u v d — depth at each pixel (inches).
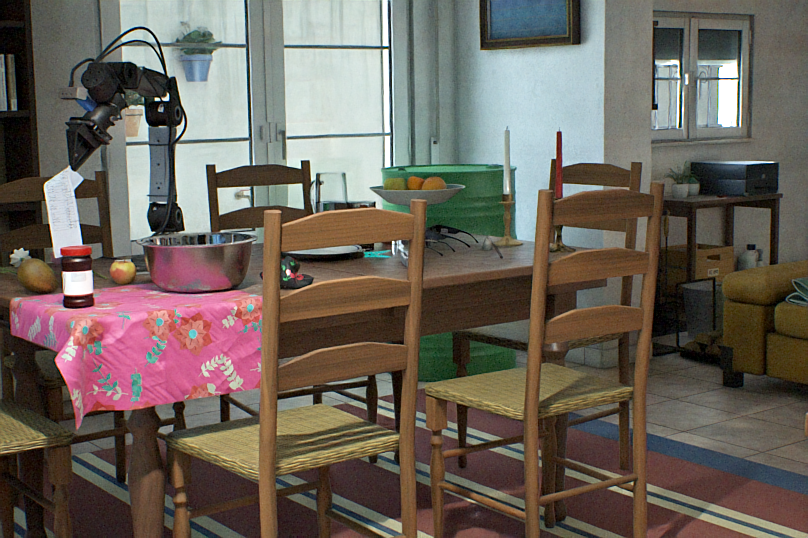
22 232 145.11
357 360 100.89
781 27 298.86
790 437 171.34
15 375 129.03
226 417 165.55
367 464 161.06
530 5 220.63
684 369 214.42
